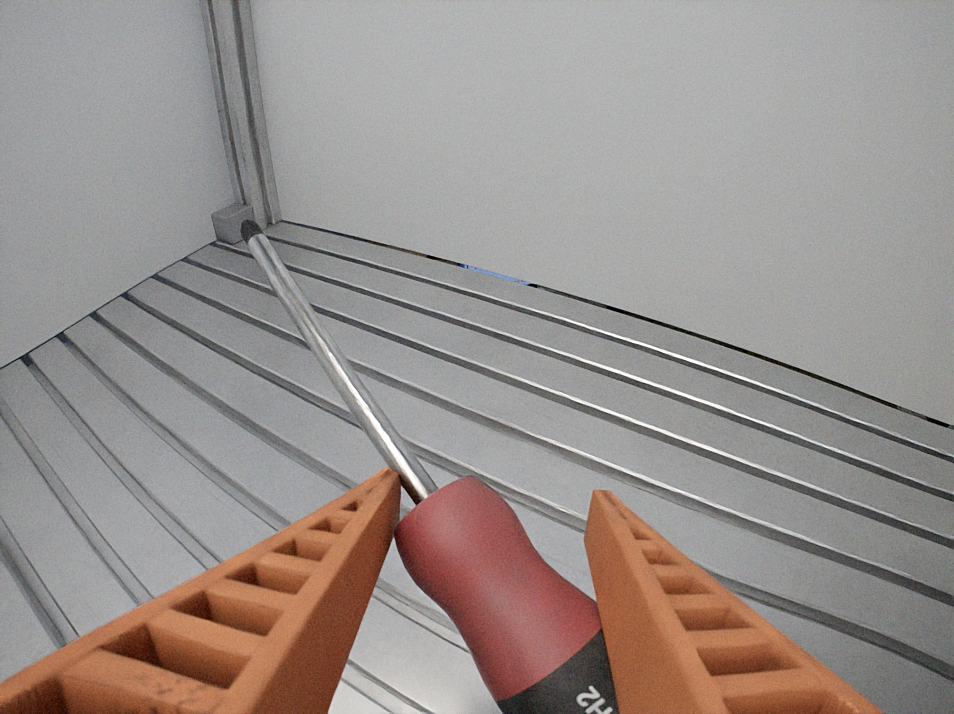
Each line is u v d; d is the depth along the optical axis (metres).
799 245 0.318
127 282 0.479
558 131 0.371
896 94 0.230
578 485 0.287
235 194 0.565
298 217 0.588
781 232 0.321
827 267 0.313
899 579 0.222
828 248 0.306
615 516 0.092
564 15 0.313
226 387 0.355
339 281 0.479
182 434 0.316
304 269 0.499
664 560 0.077
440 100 0.406
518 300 0.444
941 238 0.255
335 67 0.437
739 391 0.347
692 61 0.288
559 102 0.356
